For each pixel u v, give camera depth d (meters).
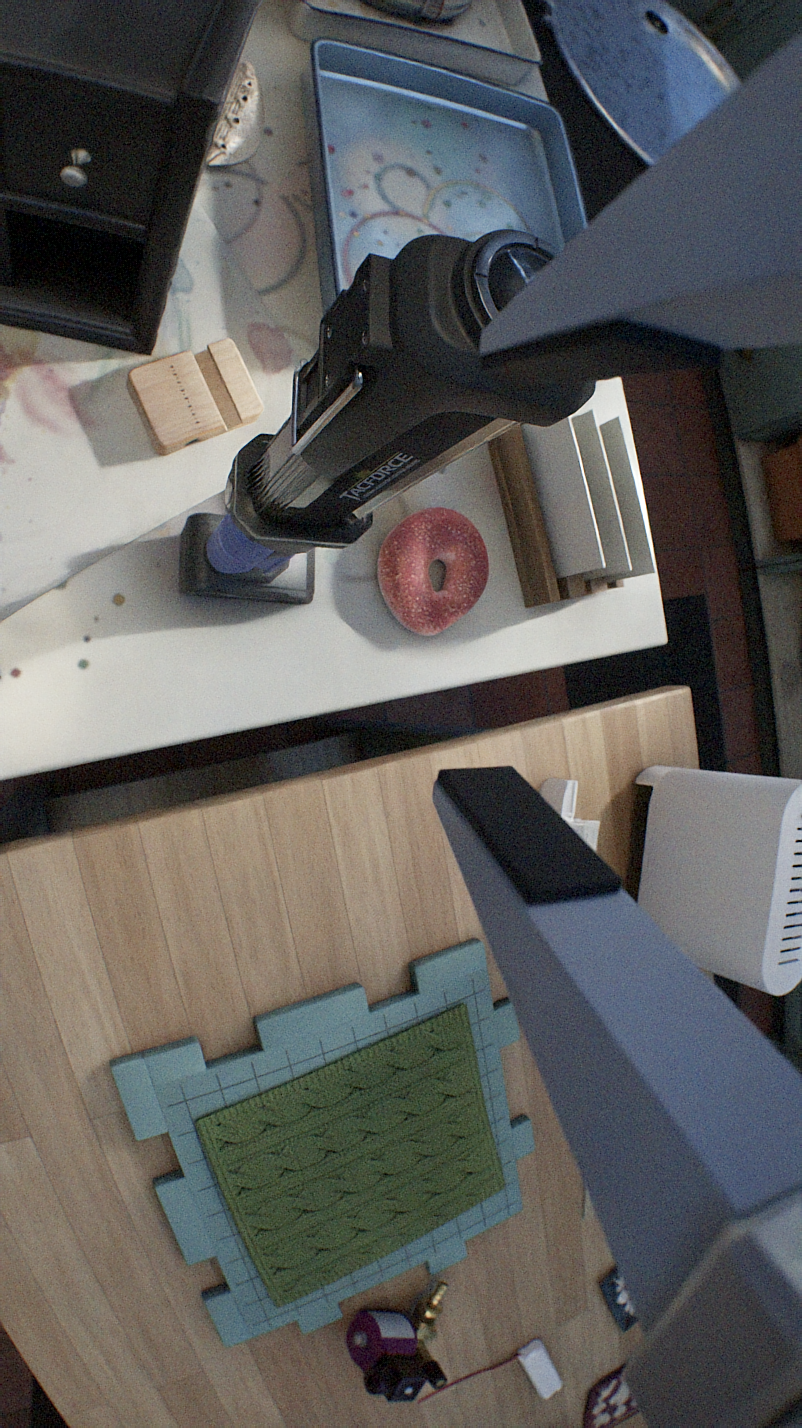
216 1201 0.413
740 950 0.453
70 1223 0.378
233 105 0.420
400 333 0.141
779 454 1.724
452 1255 0.498
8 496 0.389
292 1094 0.436
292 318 0.472
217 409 0.430
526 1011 0.072
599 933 0.070
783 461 1.717
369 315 0.142
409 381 0.150
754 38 1.279
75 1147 0.383
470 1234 0.505
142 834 0.411
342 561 0.492
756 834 0.457
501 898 0.079
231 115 0.421
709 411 1.860
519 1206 0.528
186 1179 0.404
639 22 0.811
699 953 0.489
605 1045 0.057
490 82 0.507
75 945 0.391
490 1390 0.535
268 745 1.298
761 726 1.926
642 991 0.062
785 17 1.185
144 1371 0.390
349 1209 0.452
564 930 0.070
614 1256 0.052
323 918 0.464
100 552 0.416
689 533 1.810
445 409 0.161
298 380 0.200
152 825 0.414
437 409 0.161
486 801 0.093
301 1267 0.434
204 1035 0.425
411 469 0.220
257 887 0.444
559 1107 0.064
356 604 0.497
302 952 0.457
